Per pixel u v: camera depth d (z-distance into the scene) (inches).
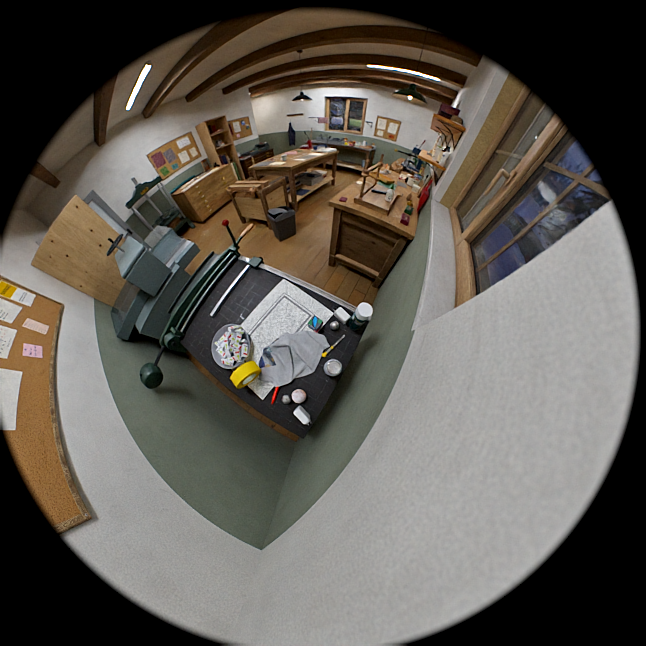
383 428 11.03
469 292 12.56
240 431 38.76
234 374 21.38
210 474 17.31
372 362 25.41
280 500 18.48
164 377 34.02
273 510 16.18
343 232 51.75
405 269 32.32
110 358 17.74
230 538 6.95
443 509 2.11
